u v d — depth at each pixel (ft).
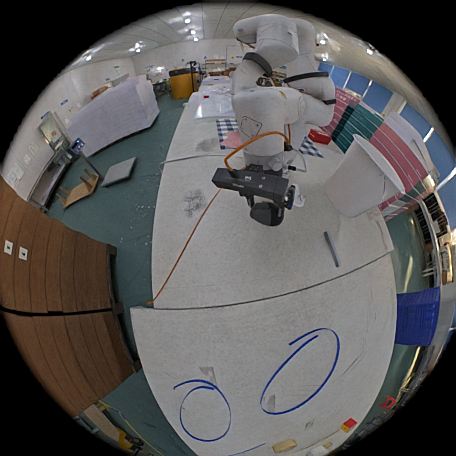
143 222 3.775
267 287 1.085
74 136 2.972
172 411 0.525
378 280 1.103
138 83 2.937
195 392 0.688
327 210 1.396
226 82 4.532
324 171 1.667
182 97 8.909
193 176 1.459
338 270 1.149
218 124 1.980
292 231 1.271
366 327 0.896
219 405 0.631
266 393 0.701
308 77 0.425
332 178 1.310
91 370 0.751
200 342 0.900
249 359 0.857
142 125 5.393
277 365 0.829
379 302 0.995
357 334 0.879
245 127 0.481
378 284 1.084
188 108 2.431
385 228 1.413
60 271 1.182
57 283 1.023
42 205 3.160
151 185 4.293
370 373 0.567
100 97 2.286
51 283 0.868
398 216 4.899
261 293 1.066
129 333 2.599
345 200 1.206
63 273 1.253
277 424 0.453
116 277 3.131
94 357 1.056
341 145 2.870
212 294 1.049
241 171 0.627
